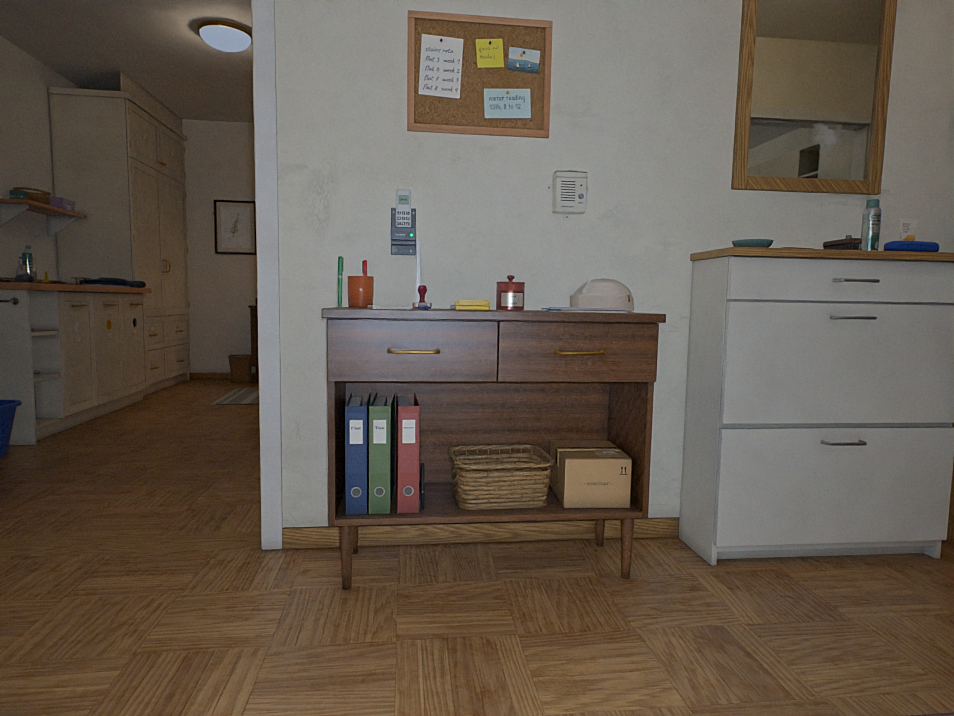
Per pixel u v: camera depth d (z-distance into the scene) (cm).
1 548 201.0
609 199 206.6
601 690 132.4
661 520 218.8
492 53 196.3
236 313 612.8
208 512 237.0
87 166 468.6
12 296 329.8
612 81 202.9
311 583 179.5
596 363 172.7
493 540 212.0
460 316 164.8
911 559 205.2
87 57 441.9
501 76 197.4
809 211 215.5
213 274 606.6
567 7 198.8
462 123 197.3
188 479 279.3
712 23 205.0
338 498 178.7
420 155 197.8
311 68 191.3
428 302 202.7
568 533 215.0
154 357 520.0
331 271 198.0
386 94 194.7
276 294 195.1
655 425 216.5
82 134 466.1
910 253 190.1
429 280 202.0
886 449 198.0
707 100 207.3
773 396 191.5
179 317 575.5
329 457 168.3
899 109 215.8
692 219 210.8
